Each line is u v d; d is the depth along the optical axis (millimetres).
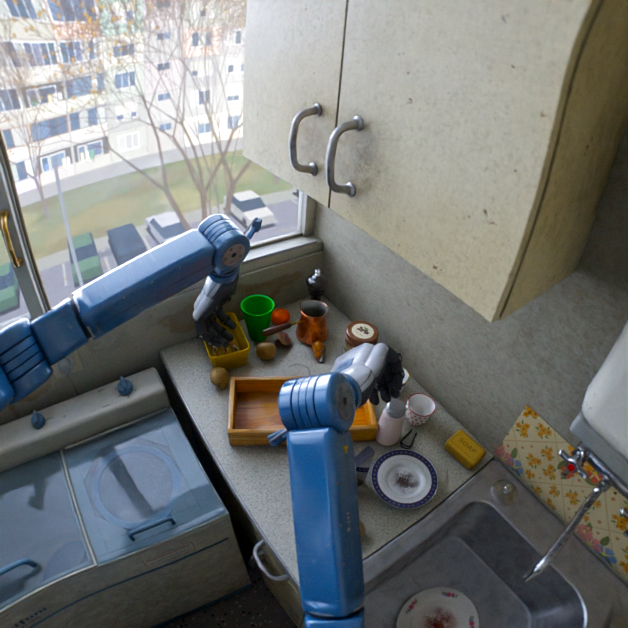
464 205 398
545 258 418
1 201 575
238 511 1061
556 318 608
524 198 333
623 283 476
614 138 382
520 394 722
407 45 369
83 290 593
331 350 1054
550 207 352
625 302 481
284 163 668
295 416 505
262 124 686
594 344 551
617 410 368
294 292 1186
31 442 748
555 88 258
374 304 1042
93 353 887
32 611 575
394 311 983
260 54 611
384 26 380
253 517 692
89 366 898
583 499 618
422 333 921
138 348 965
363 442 843
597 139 348
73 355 843
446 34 322
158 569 758
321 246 1154
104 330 616
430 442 849
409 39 362
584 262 530
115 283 608
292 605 906
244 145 772
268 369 987
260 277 1077
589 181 393
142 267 632
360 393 582
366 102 459
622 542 552
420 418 846
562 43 236
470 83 329
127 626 893
